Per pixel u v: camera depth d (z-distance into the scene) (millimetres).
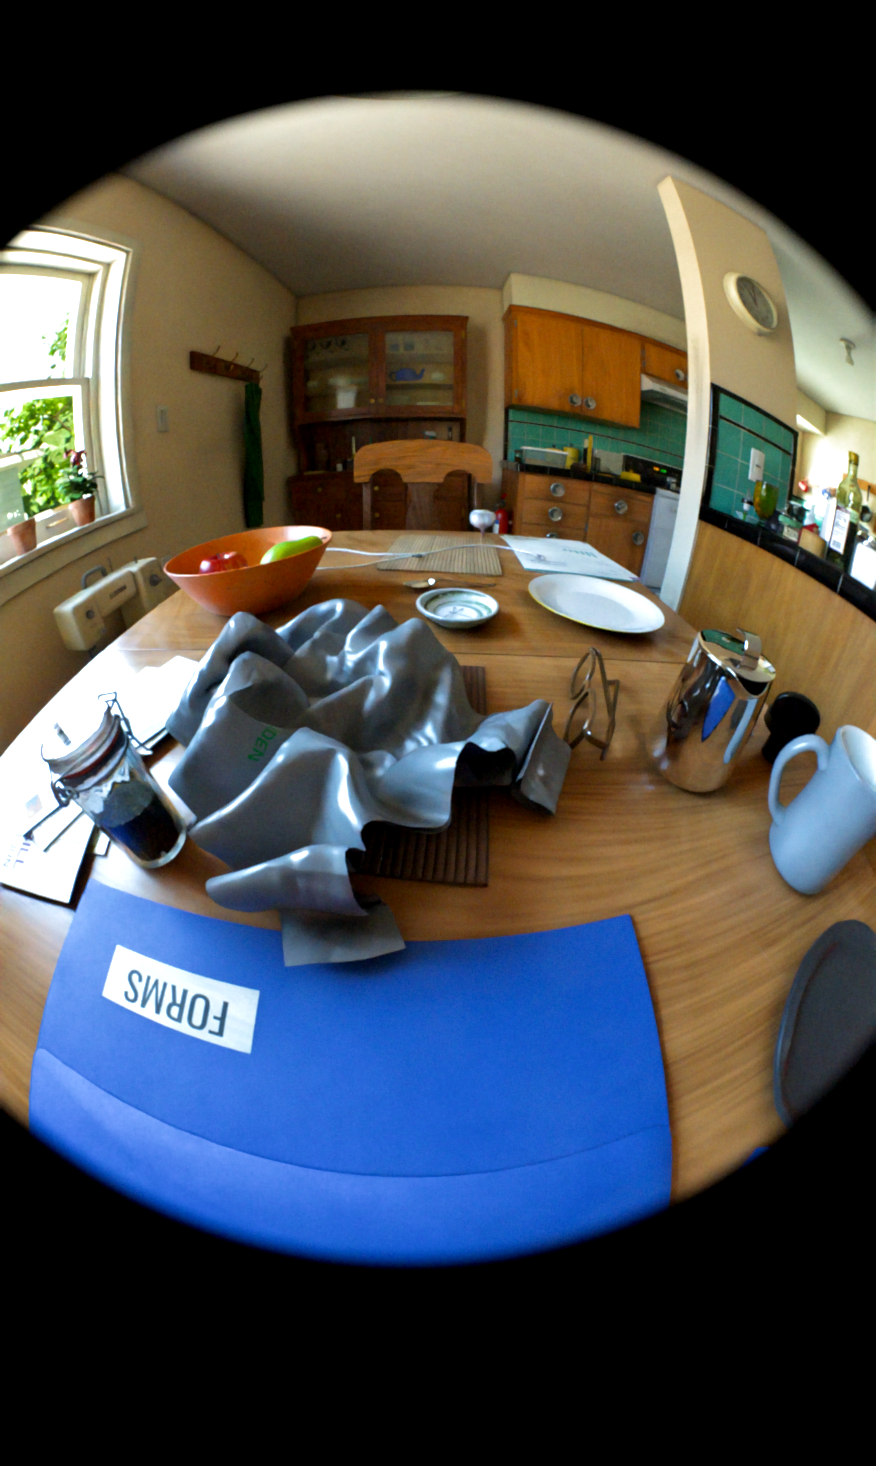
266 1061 92
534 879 181
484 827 209
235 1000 116
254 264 991
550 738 238
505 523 2131
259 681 219
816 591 447
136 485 903
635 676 346
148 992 106
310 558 433
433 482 1075
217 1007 111
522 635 416
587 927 148
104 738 138
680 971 117
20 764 210
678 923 141
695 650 203
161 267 497
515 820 216
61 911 130
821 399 988
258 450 1537
